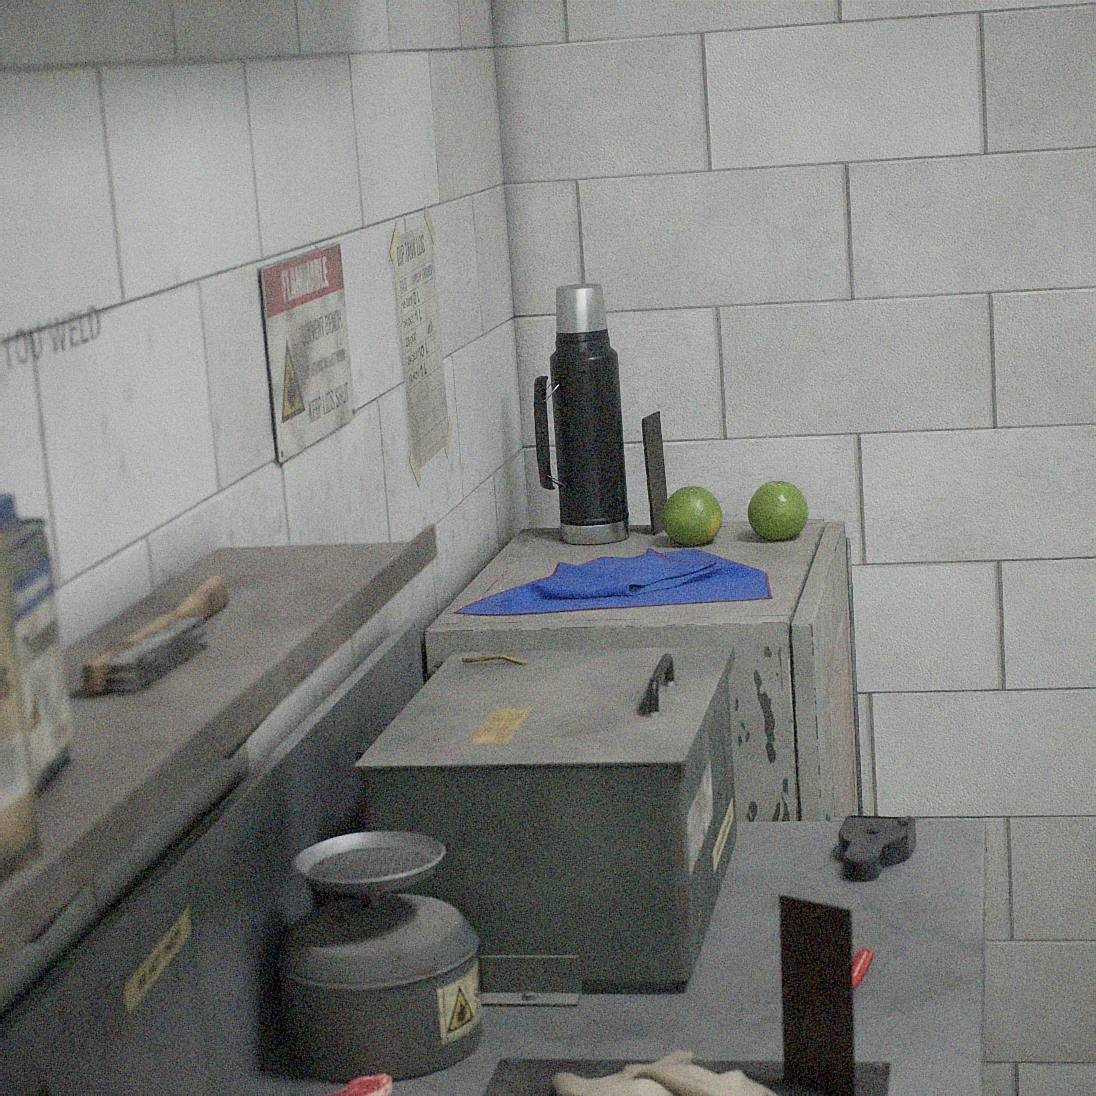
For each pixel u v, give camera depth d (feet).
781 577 10.380
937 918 8.262
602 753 7.709
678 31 11.697
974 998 7.558
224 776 7.516
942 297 11.740
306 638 5.987
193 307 7.365
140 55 6.980
